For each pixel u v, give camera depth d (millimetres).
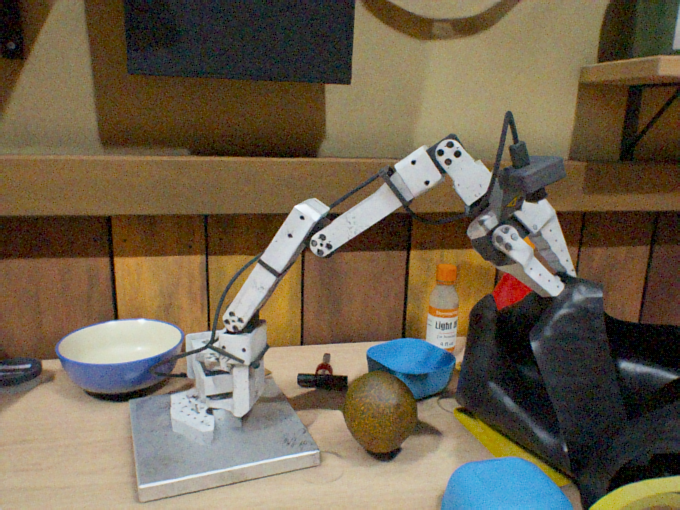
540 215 483
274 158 749
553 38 834
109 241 780
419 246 869
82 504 497
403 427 538
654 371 494
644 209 881
